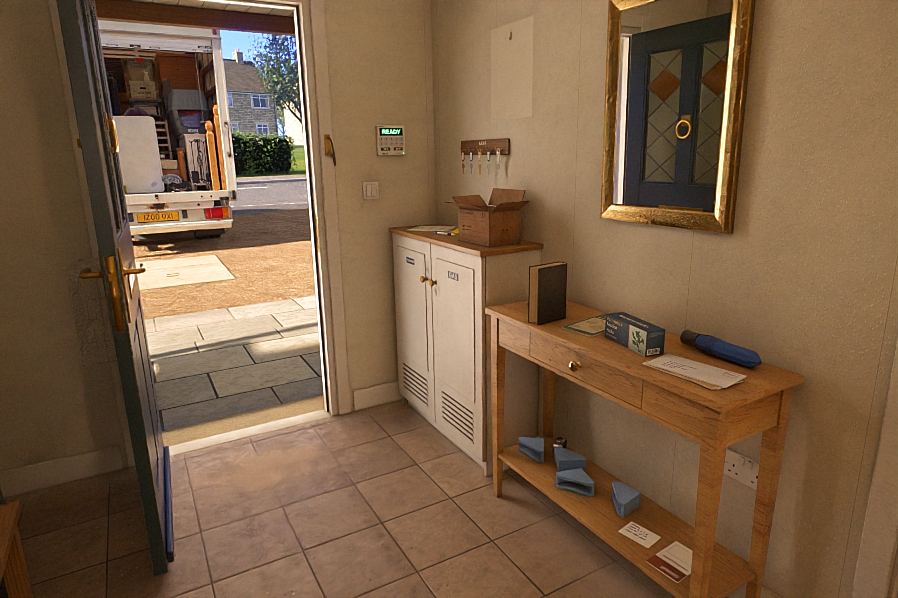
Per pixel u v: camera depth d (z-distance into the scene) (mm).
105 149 1893
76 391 2430
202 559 1988
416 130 2969
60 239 2293
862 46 1267
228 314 5064
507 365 2389
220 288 6078
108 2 3398
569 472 2026
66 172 2258
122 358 1711
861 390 1365
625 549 1707
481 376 2339
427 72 2935
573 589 1821
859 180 1308
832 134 1344
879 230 1287
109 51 10498
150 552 1869
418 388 2912
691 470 1839
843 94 1313
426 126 2993
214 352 4086
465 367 2439
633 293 1953
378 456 2643
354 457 2638
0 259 2209
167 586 1866
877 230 1290
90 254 2355
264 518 2207
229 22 3739
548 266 1914
